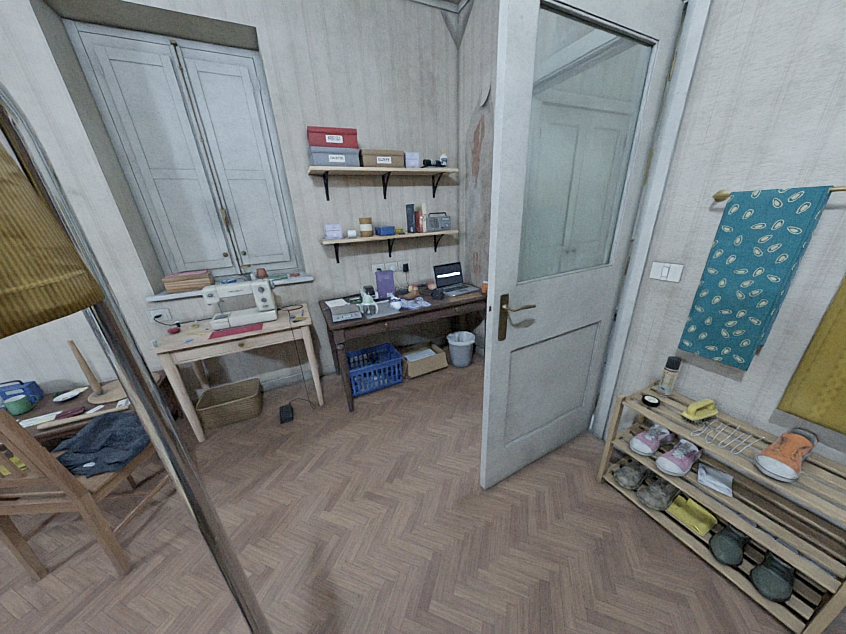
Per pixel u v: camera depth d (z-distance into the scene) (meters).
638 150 1.222
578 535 1.270
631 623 1.001
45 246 0.184
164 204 2.010
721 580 1.102
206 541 0.386
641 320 1.444
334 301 2.369
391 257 2.588
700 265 1.195
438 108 2.360
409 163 2.216
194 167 2.017
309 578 1.168
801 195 0.884
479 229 2.493
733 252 1.041
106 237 1.748
